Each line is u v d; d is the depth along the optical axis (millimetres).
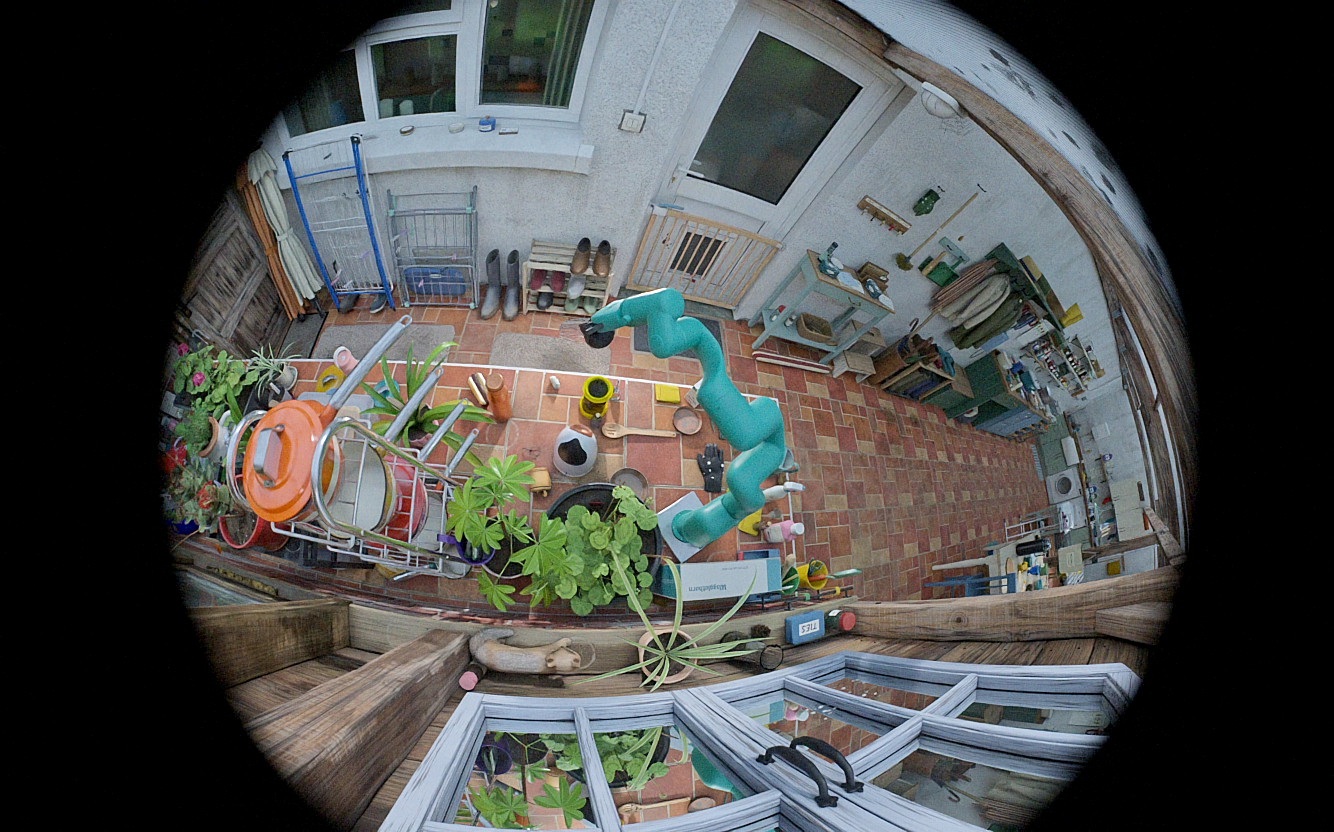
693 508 1352
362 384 837
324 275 1302
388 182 1090
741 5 616
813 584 1227
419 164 1026
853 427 2707
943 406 3293
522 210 1542
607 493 1140
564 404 1336
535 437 1258
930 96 538
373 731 190
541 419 1287
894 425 2931
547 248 1762
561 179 1396
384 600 791
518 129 1102
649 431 1404
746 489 780
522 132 1122
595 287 2003
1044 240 1310
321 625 442
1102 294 1497
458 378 1218
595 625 936
